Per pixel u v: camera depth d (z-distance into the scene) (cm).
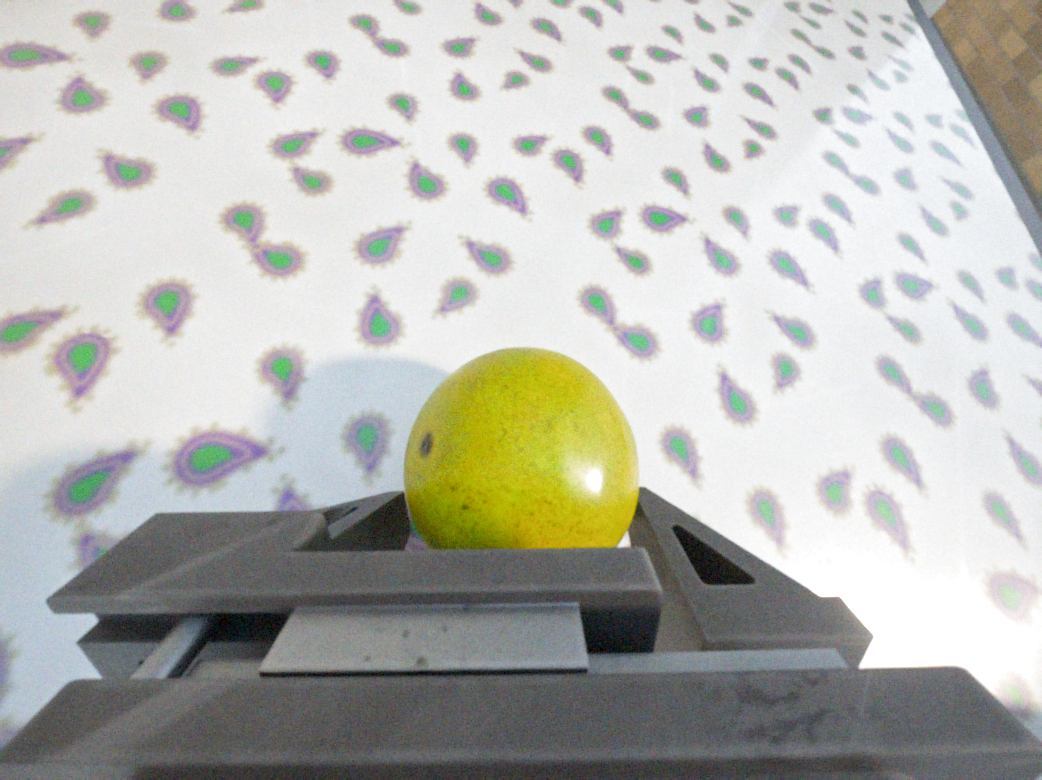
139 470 12.0
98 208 15.1
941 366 19.9
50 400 12.3
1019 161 190.3
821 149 25.8
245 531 5.9
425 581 5.0
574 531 7.5
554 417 7.8
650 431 15.6
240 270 15.2
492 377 8.7
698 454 15.5
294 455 12.9
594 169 21.0
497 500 7.4
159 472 12.1
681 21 29.3
